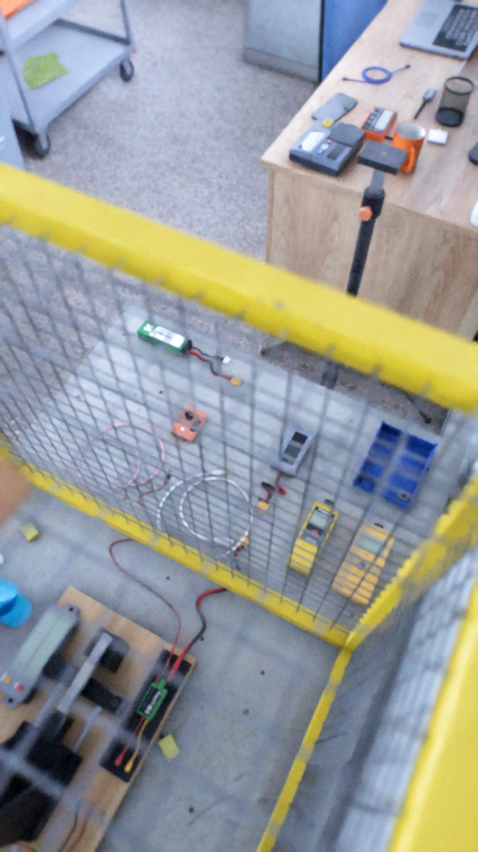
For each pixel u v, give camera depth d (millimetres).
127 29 2835
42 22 2353
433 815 188
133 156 2746
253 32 3028
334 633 808
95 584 883
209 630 851
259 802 745
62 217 328
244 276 307
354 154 1563
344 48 2075
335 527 933
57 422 1026
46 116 2577
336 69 1798
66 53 2886
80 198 337
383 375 300
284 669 826
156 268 321
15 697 761
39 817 687
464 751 197
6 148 2488
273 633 850
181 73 3102
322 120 1596
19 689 763
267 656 834
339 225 1639
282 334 302
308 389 285
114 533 924
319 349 308
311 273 1839
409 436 998
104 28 3325
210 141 2809
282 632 851
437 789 192
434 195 1507
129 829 730
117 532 925
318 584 887
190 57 3181
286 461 965
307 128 1645
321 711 758
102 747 207
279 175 1602
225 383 1071
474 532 383
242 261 312
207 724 790
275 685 815
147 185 2642
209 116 2911
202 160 2736
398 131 1515
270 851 683
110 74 3090
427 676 644
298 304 297
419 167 1563
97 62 2848
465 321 1695
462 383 277
